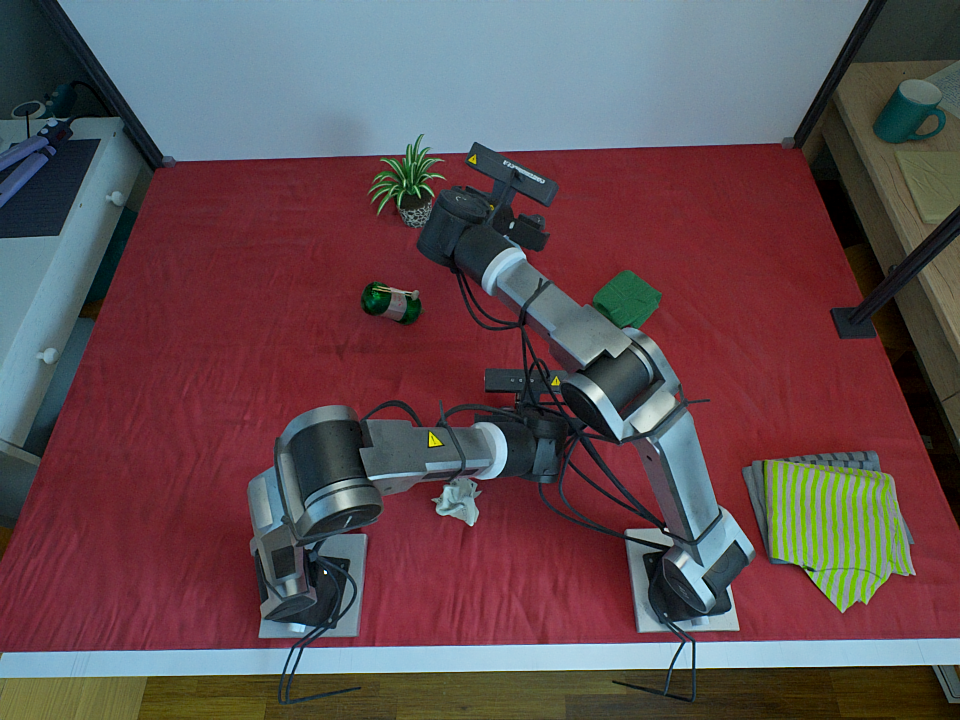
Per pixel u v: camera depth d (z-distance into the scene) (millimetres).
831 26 976
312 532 439
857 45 987
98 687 1158
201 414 922
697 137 1182
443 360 960
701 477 563
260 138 1170
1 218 1114
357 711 1318
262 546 484
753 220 1095
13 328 988
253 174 1195
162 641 758
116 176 1257
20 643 762
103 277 1368
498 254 575
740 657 733
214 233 1116
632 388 531
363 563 786
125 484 867
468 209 606
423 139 1178
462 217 599
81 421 922
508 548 805
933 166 1107
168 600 783
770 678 1328
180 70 1033
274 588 592
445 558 801
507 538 812
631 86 1074
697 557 608
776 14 957
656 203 1123
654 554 776
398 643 749
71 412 931
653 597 715
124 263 1084
